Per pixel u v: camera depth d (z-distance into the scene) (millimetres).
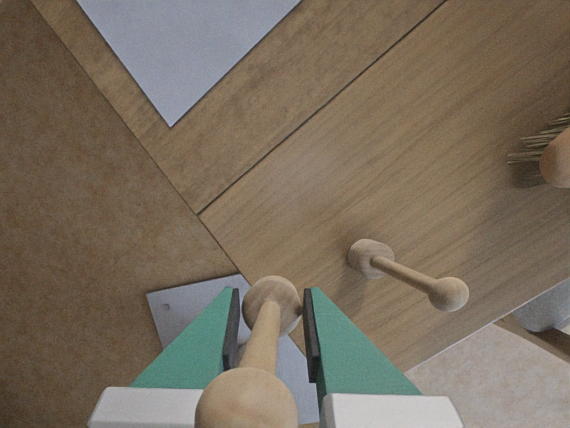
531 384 1047
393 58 185
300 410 1114
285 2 179
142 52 190
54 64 834
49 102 862
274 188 211
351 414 71
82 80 842
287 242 222
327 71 189
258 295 116
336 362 85
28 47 825
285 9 180
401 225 214
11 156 912
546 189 202
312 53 187
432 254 219
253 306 117
